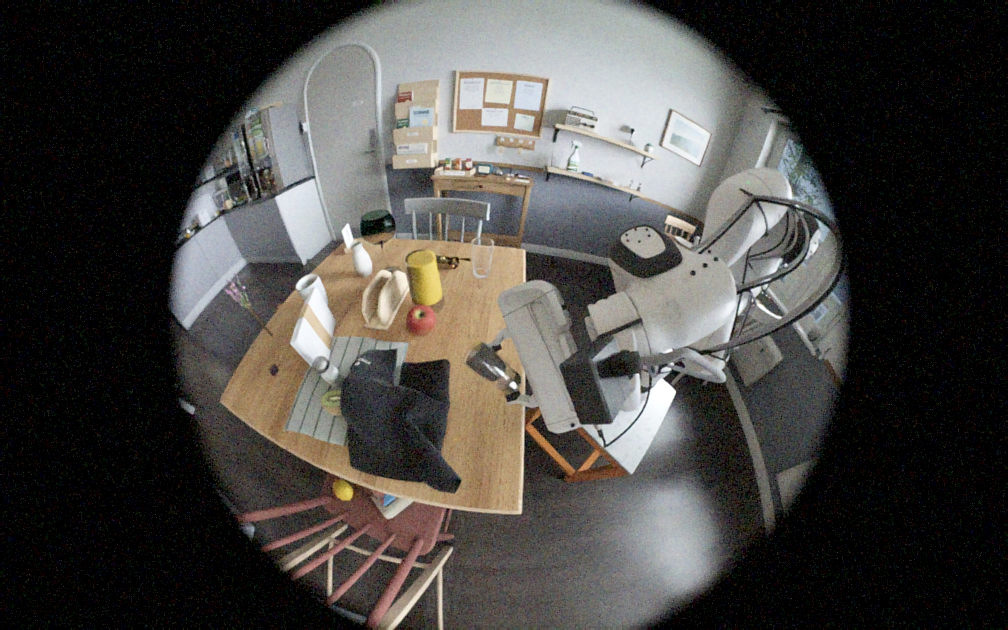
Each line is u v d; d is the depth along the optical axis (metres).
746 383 1.046
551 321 0.244
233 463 0.440
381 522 0.358
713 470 0.818
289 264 1.740
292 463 0.631
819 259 0.513
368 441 0.282
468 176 1.449
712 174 1.331
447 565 0.520
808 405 0.491
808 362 0.562
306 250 1.742
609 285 2.038
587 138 1.388
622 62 0.830
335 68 0.740
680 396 1.219
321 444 0.266
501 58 0.931
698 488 0.756
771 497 0.488
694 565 0.418
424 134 1.319
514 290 0.255
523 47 0.852
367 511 0.368
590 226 2.005
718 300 0.152
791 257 0.181
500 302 0.266
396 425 0.317
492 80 1.070
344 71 0.795
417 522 0.383
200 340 0.793
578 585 0.472
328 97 0.939
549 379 0.250
